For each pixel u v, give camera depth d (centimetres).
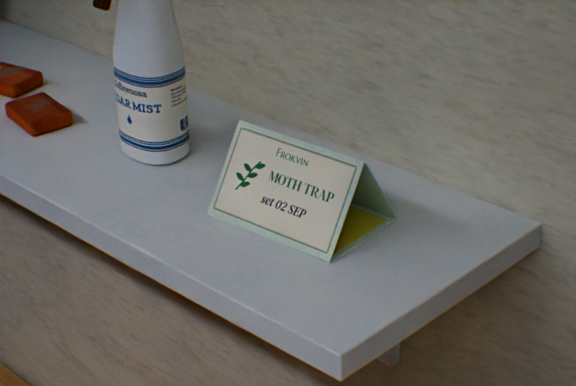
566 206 91.3
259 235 93.0
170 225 94.7
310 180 91.0
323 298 84.8
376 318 82.3
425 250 90.3
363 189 93.3
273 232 92.1
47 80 122.8
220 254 90.5
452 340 105.7
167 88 100.9
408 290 85.4
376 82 101.2
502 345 101.5
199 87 118.6
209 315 131.7
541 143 90.9
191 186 100.6
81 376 159.3
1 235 161.5
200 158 105.3
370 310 83.2
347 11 100.6
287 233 91.4
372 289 85.7
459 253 89.8
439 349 107.3
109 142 108.8
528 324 98.5
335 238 88.9
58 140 109.5
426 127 98.9
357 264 88.8
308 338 80.5
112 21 125.2
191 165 104.1
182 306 134.9
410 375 111.4
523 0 87.3
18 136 110.6
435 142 98.8
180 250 91.2
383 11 97.7
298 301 84.5
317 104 107.3
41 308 160.5
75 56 128.7
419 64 97.0
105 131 110.9
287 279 87.2
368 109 103.0
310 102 107.9
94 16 127.3
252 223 93.4
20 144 109.0
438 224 93.8
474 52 92.5
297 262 89.2
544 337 97.7
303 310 83.5
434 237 92.0
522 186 93.8
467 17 91.7
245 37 111.0
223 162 104.5
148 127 102.2
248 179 94.3
